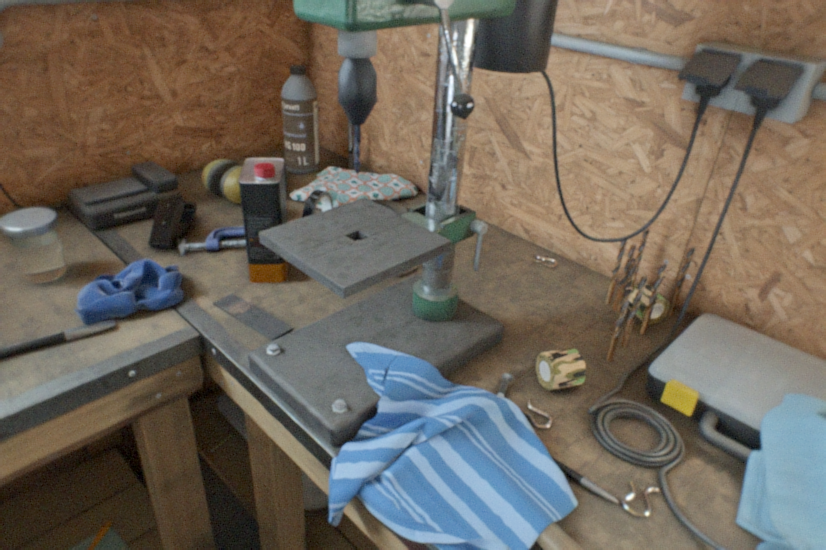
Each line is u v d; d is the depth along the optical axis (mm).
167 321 949
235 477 1503
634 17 949
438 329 908
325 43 1515
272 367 815
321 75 1570
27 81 1168
